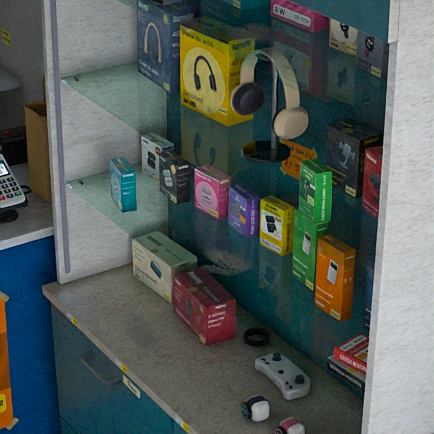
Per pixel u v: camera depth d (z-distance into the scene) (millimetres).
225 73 2526
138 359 2777
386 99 1803
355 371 2205
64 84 2846
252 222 2695
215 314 2802
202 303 2795
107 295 3026
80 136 2929
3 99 3978
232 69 2522
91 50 2850
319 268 2409
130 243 3146
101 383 2936
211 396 2651
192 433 2555
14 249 3131
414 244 1943
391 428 2106
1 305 3175
